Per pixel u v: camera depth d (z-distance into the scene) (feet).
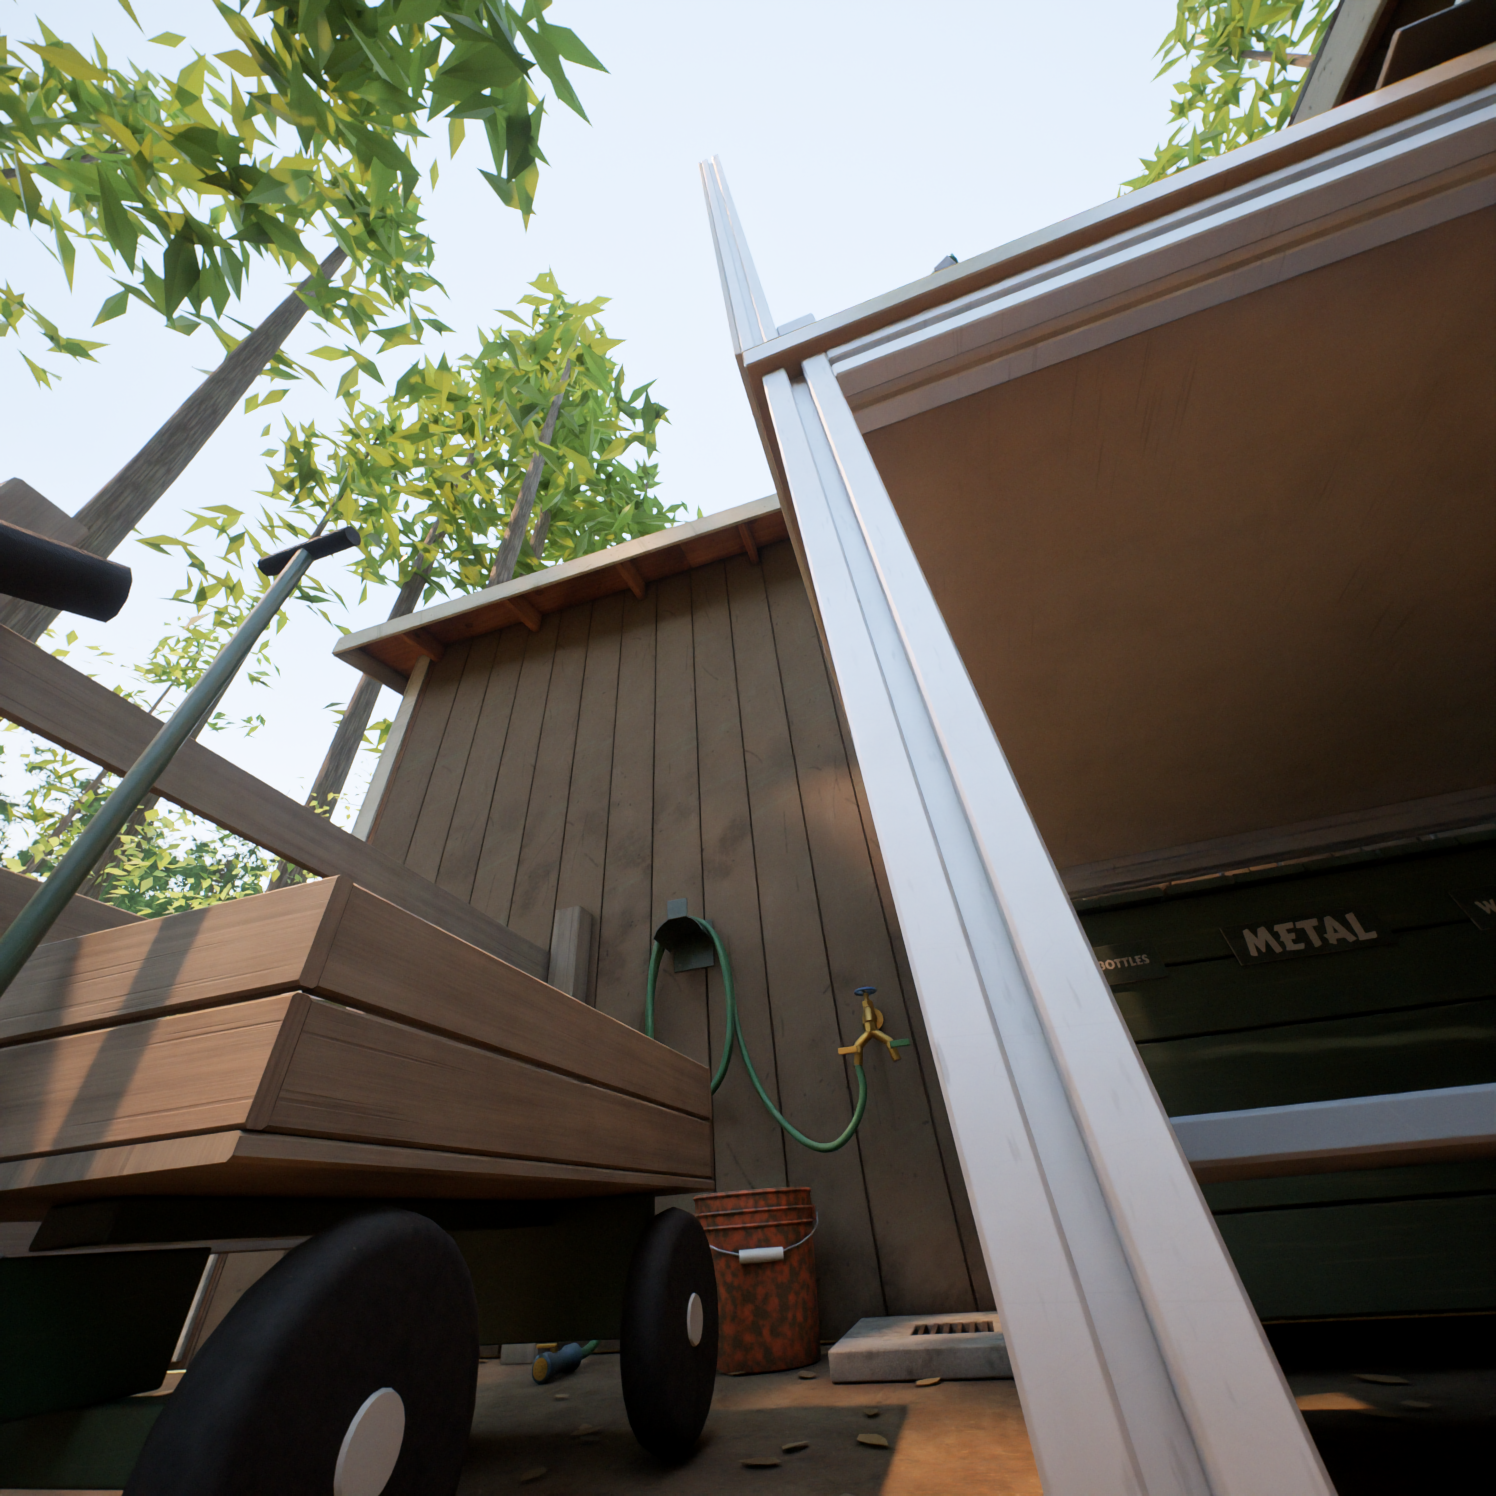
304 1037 1.386
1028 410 1.591
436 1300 1.491
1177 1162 0.434
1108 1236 0.448
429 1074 1.699
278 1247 3.477
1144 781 3.064
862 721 0.758
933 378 1.390
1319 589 2.141
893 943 6.064
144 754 1.940
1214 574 2.058
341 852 4.526
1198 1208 0.417
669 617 10.417
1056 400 1.576
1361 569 2.082
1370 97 1.220
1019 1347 0.407
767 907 6.703
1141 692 2.518
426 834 9.057
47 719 3.059
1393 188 1.158
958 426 1.612
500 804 8.956
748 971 6.343
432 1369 1.435
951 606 2.092
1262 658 2.403
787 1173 5.240
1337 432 1.694
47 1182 1.285
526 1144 2.011
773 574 10.243
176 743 2.014
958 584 2.020
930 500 1.775
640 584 10.921
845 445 1.159
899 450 1.652
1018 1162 0.463
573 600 11.442
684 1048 6.077
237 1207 1.773
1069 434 1.648
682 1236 2.796
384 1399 1.299
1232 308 1.437
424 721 10.800
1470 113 1.154
